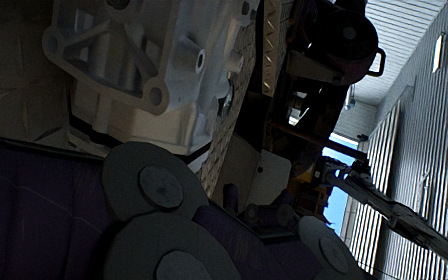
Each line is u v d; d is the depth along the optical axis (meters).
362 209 15.174
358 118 18.889
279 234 0.062
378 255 12.279
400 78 15.623
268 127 1.351
